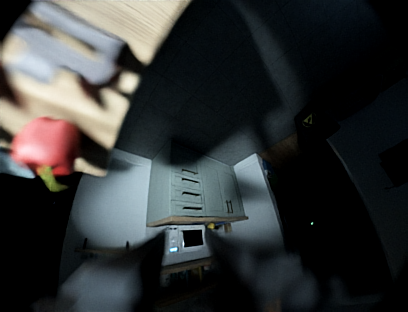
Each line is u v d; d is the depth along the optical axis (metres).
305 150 2.036
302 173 3.042
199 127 1.382
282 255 0.053
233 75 0.929
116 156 1.449
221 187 1.648
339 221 1.596
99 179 1.208
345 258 1.762
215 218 1.262
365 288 0.758
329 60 0.769
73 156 0.126
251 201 1.750
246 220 1.708
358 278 1.000
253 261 0.052
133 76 0.109
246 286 0.052
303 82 0.974
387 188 0.640
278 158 2.165
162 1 0.062
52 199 2.733
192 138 1.518
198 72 0.889
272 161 2.233
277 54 0.781
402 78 0.557
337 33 0.576
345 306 0.552
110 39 0.062
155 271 0.068
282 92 1.072
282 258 0.051
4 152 0.192
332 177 2.342
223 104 1.162
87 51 0.079
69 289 0.578
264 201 1.605
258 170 1.818
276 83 0.993
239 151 1.850
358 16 0.429
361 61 0.712
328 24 0.541
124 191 1.347
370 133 0.845
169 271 1.036
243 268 0.057
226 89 1.032
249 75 0.932
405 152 0.537
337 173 1.964
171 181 1.180
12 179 1.071
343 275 1.265
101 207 1.100
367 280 0.857
